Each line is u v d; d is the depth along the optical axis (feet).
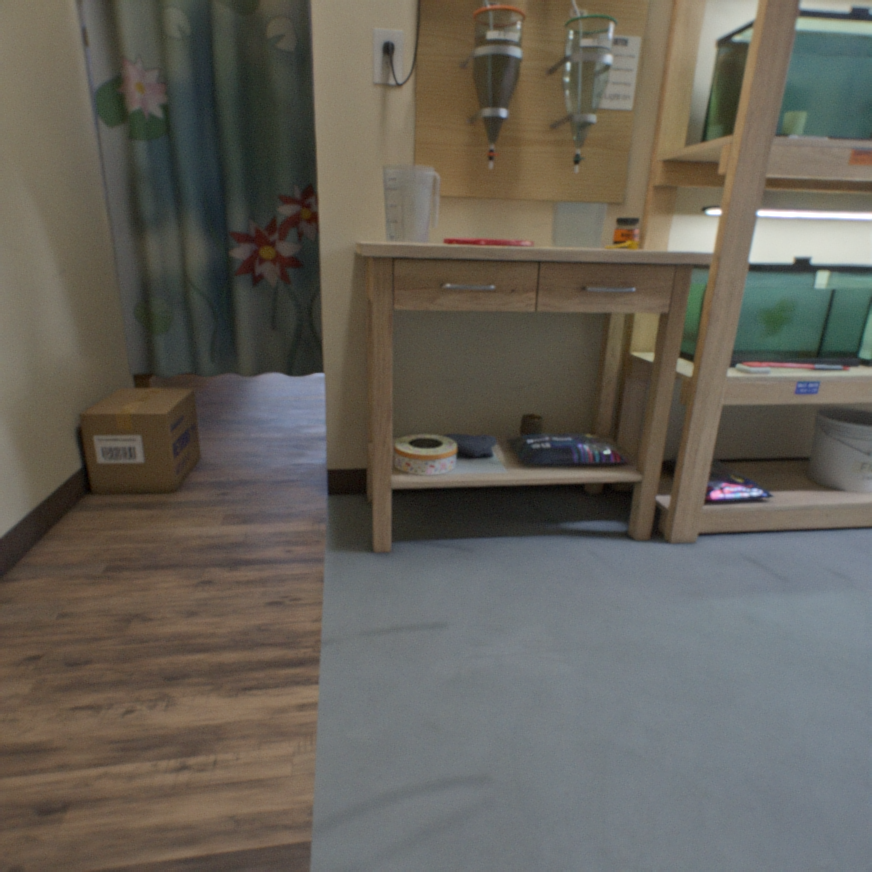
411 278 4.973
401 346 6.569
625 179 6.322
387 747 3.549
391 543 5.920
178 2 6.996
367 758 3.472
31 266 5.769
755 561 5.812
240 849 2.951
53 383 6.137
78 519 6.231
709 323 5.396
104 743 3.534
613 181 6.309
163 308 7.956
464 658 4.320
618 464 6.175
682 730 3.752
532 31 5.763
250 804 3.179
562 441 6.244
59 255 6.343
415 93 5.806
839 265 5.919
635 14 5.854
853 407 7.691
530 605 4.977
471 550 5.833
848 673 4.321
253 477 7.439
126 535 5.929
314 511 6.563
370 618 4.740
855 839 3.119
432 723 3.733
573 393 7.053
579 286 5.209
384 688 4.009
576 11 5.608
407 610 4.856
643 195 6.456
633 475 5.904
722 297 5.337
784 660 4.427
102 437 6.628
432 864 2.905
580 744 3.617
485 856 2.950
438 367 6.707
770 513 6.306
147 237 7.627
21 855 2.912
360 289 6.315
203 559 5.530
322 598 4.984
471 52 5.437
